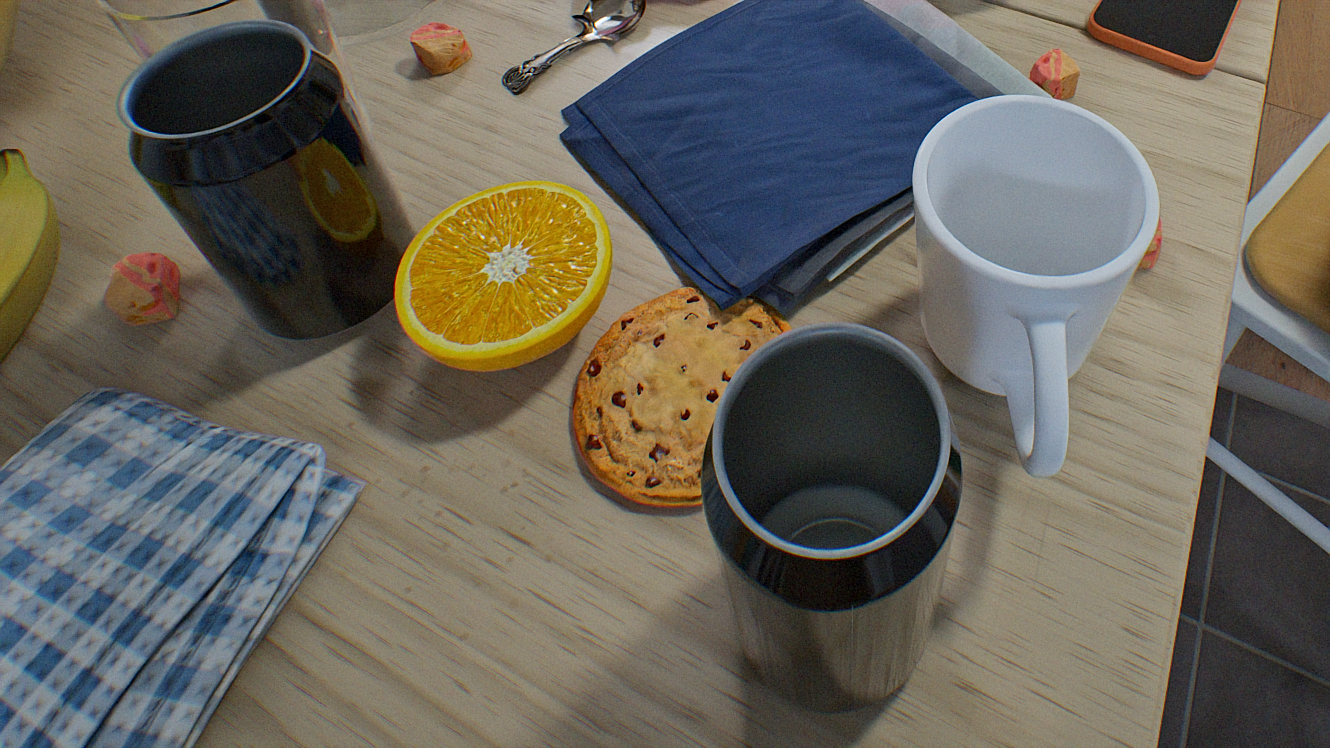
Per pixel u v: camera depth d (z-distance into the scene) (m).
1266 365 1.169
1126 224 0.321
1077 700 0.272
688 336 0.349
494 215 0.359
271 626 0.278
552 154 0.429
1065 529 0.309
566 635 0.280
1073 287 0.277
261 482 0.290
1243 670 0.911
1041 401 0.268
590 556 0.297
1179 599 0.295
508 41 0.488
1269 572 0.981
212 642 0.261
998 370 0.320
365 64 0.471
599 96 0.448
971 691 0.273
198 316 0.358
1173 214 0.414
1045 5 0.527
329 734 0.259
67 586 0.267
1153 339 0.365
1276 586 0.971
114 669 0.249
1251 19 0.523
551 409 0.335
